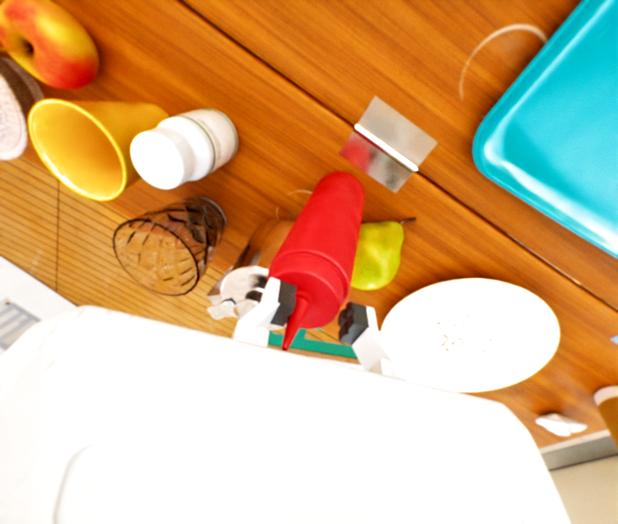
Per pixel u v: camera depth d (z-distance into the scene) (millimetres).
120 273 1566
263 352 111
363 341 158
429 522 96
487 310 349
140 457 79
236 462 86
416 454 107
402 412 116
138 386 87
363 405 112
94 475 74
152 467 78
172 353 97
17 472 67
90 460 75
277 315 149
